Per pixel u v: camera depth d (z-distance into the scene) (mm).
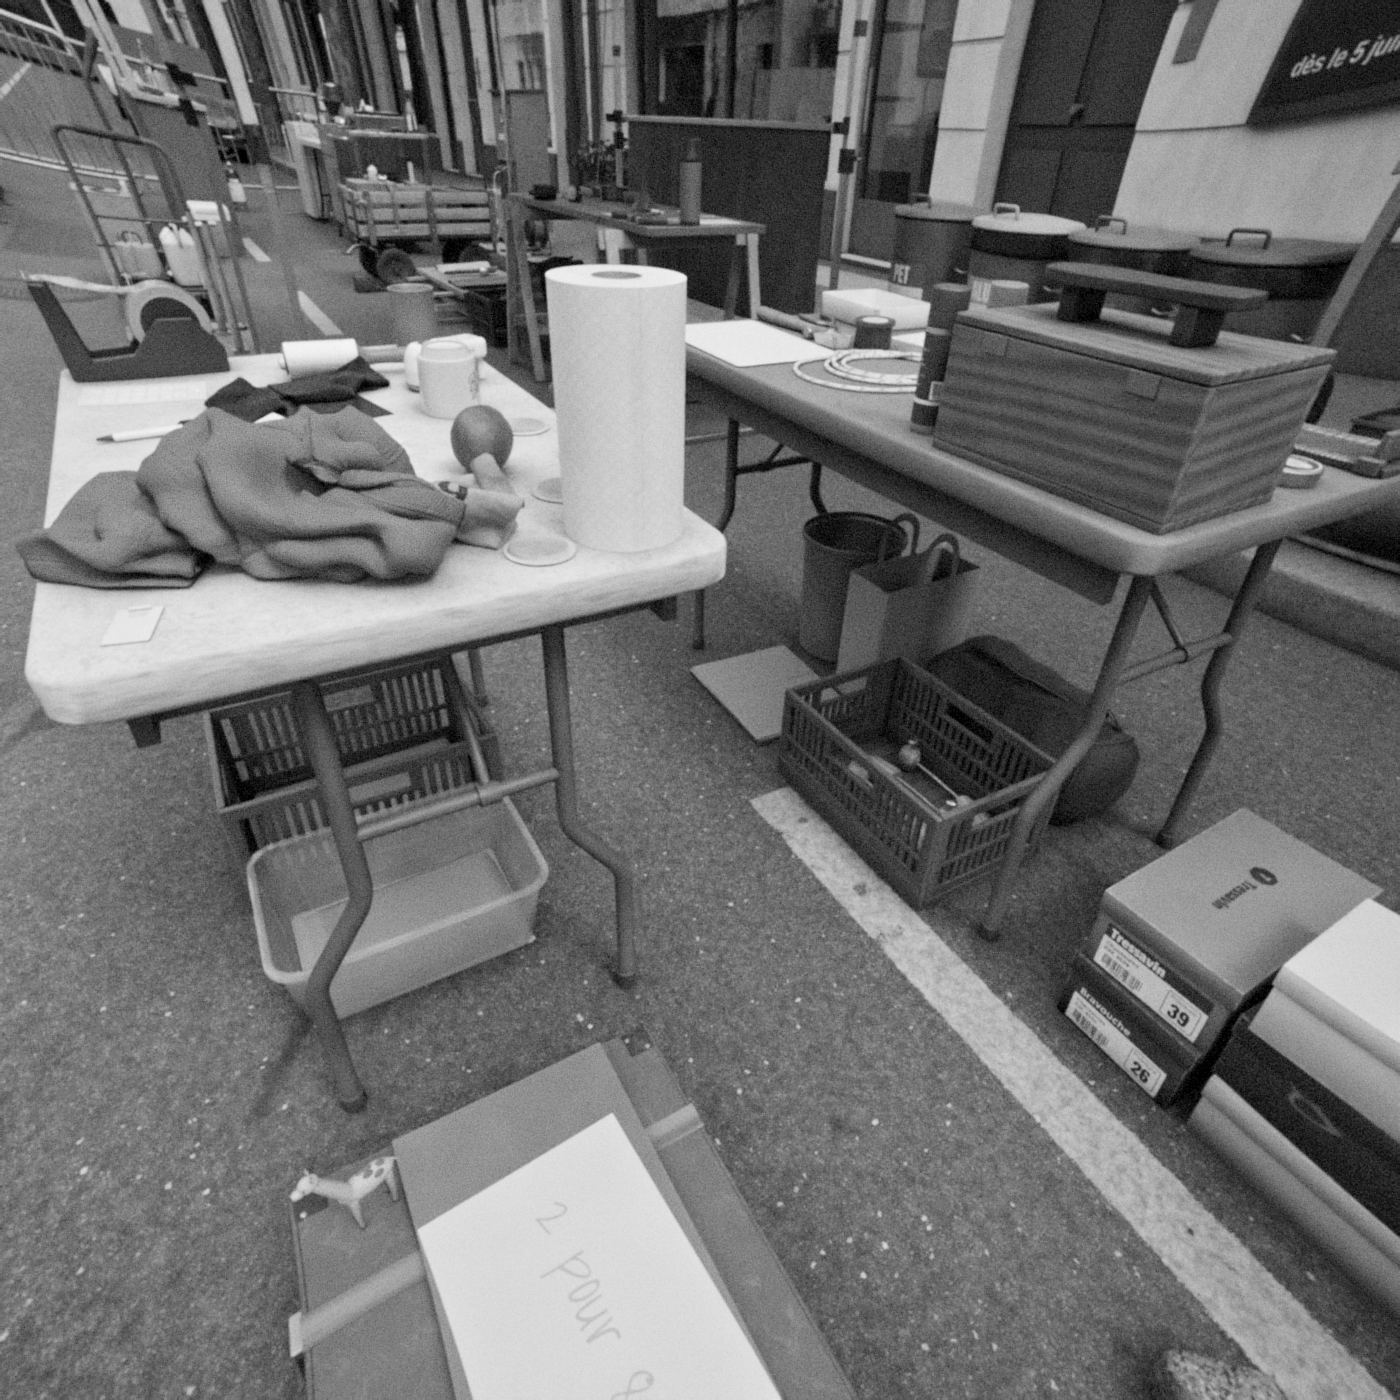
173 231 4926
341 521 705
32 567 723
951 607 1845
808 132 3158
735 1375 720
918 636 1839
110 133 4501
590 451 779
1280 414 915
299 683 778
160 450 726
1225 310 864
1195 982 1051
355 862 907
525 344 4521
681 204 3070
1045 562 1051
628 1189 842
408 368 1245
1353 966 936
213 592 728
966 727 1702
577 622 898
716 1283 776
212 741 1387
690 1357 729
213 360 1301
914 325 1788
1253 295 860
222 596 723
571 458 796
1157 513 898
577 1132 888
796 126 3195
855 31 2832
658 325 729
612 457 778
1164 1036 1104
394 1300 776
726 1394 709
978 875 1460
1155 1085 1141
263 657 671
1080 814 1556
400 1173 848
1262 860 1184
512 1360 724
